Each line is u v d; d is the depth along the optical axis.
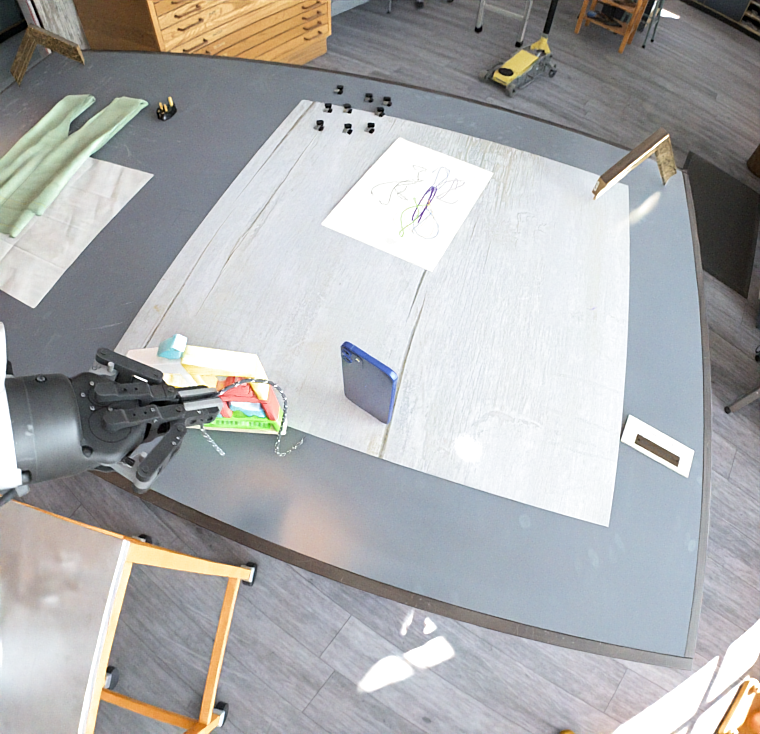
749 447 1.527
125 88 0.989
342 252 0.739
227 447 0.578
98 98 0.969
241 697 1.089
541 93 2.590
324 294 0.697
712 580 1.288
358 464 0.578
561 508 0.560
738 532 1.367
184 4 1.689
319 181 0.819
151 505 1.333
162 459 0.306
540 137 0.937
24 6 1.708
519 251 0.762
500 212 0.806
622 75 2.865
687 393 0.652
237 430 0.582
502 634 1.214
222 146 0.867
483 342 0.672
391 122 0.923
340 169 0.838
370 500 0.557
